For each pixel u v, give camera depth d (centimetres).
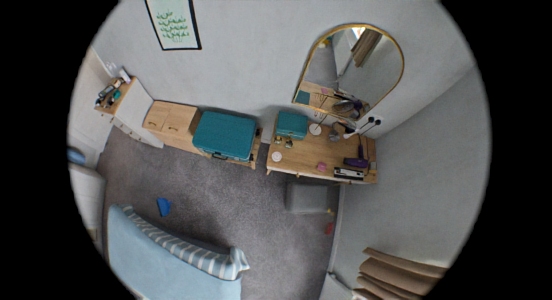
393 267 54.5
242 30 59.7
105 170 125.9
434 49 36.5
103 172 123.2
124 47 56.7
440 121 58.9
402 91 71.5
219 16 51.6
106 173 125.0
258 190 168.2
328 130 123.2
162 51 69.5
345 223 147.6
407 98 74.8
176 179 154.5
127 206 90.5
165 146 166.3
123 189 127.8
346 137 120.9
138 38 53.9
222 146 115.0
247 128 124.2
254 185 169.7
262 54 73.5
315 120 126.6
